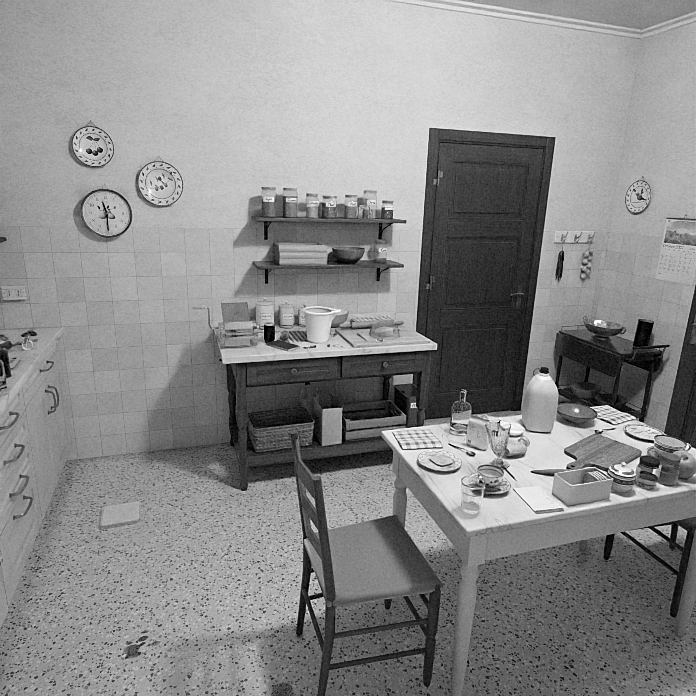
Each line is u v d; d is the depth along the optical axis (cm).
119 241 318.9
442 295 398.5
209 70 308.8
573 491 171.0
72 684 189.8
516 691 192.4
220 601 230.3
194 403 360.7
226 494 311.7
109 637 210.1
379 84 340.8
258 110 322.8
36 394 267.8
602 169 410.2
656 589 245.6
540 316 430.2
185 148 316.1
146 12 291.7
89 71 291.0
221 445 371.5
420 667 201.0
